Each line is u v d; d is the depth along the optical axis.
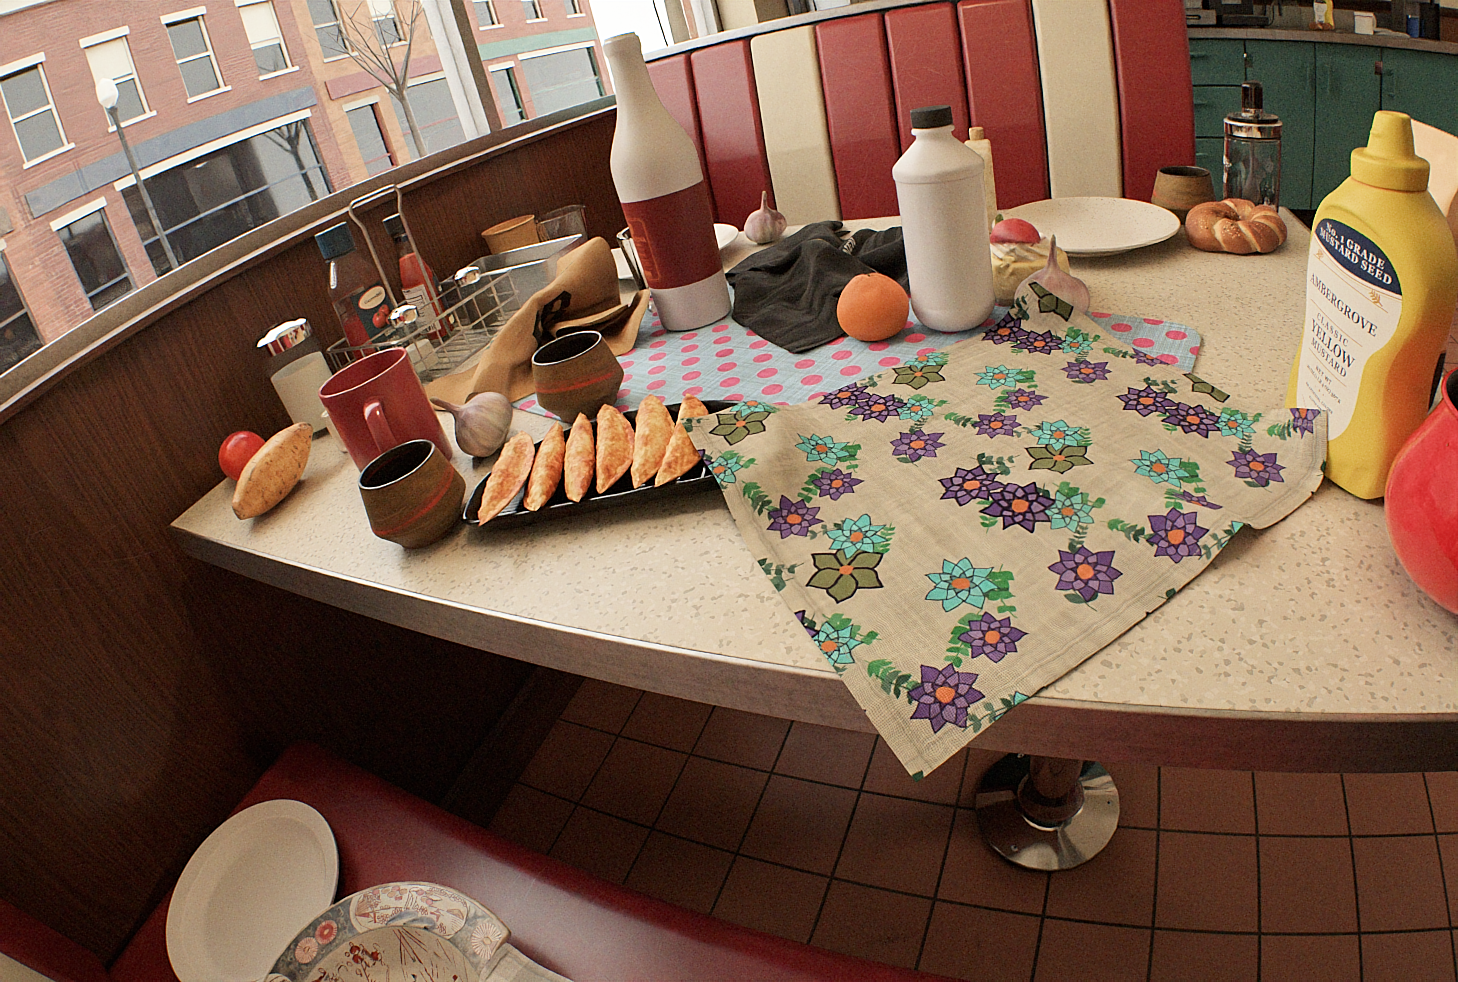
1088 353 0.464
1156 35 0.943
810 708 0.309
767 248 0.856
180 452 0.644
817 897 0.878
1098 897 0.769
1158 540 0.303
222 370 0.689
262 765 0.723
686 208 0.602
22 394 0.466
